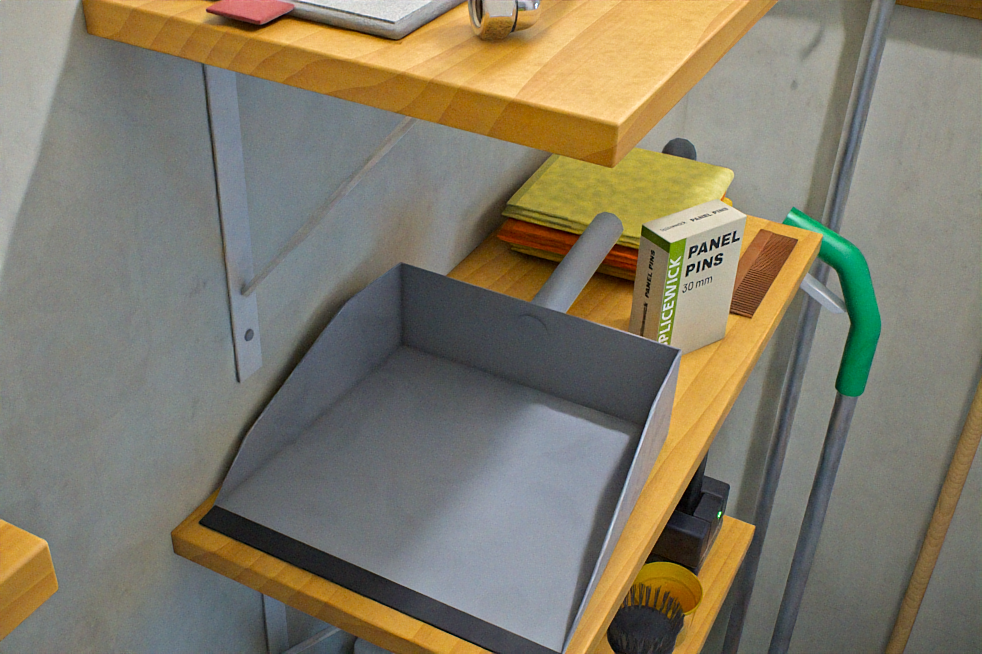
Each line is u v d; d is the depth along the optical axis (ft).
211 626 2.461
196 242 2.025
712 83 4.578
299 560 2.156
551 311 2.459
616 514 2.086
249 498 2.292
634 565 2.188
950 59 4.113
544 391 2.583
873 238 4.586
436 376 2.624
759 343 2.813
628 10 1.647
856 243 4.630
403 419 2.500
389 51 1.482
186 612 2.354
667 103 1.477
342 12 1.541
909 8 4.092
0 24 1.513
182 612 2.340
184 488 2.216
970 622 5.293
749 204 4.765
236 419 2.311
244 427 2.347
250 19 1.511
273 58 1.512
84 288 1.803
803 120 4.479
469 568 2.157
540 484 2.345
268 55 1.513
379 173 2.544
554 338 2.493
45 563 0.934
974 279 4.475
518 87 1.400
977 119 4.172
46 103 1.623
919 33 4.119
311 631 2.919
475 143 2.951
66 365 1.817
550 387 2.568
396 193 2.643
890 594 5.428
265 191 2.170
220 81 1.939
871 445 5.069
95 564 2.034
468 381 2.612
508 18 1.492
